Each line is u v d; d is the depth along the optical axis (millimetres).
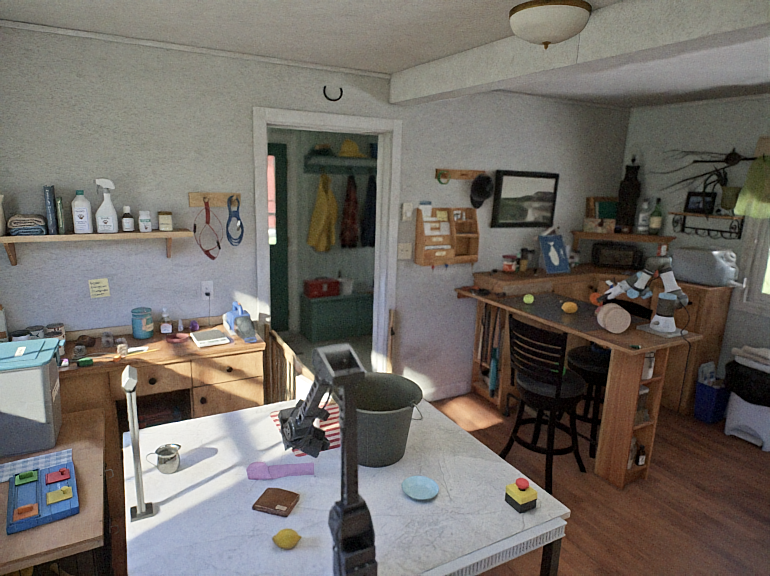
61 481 1713
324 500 1501
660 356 2817
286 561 1262
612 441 2892
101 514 1601
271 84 2837
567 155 4074
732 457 3246
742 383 3353
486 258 3889
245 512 1437
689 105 3876
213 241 2866
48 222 2325
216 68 2682
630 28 1726
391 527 1395
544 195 3978
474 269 3854
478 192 3598
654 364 2853
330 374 1127
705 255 3850
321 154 4928
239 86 2757
